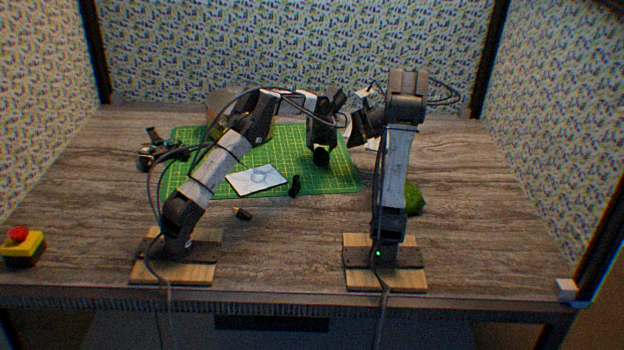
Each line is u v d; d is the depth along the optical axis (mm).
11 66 1310
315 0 1713
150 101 1930
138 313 1900
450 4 1720
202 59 1834
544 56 1426
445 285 1182
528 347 2132
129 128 1749
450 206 1447
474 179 1573
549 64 1395
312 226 1343
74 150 1611
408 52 1817
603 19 1152
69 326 2117
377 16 1744
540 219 1413
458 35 1782
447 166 1632
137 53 1821
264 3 1719
